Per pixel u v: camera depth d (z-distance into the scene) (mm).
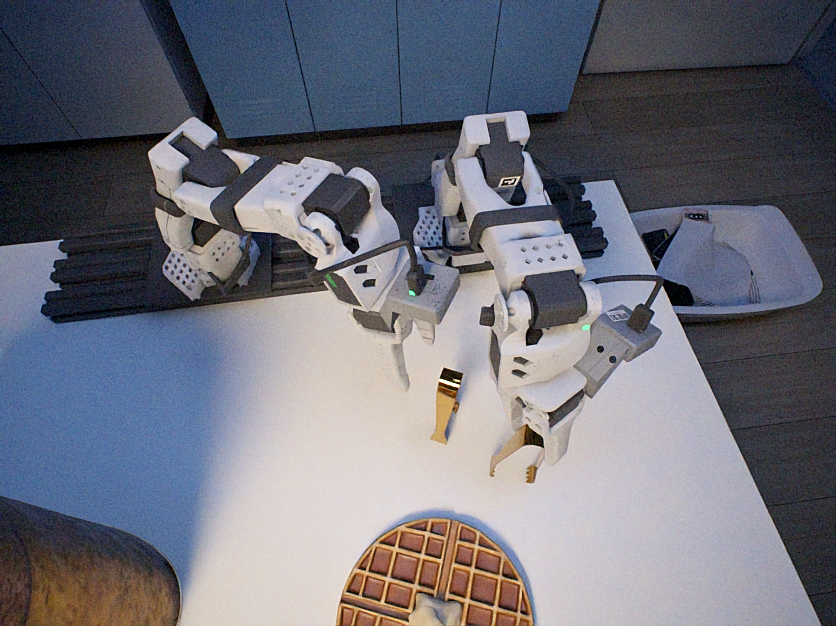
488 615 448
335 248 319
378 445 536
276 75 1525
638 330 344
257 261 613
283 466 524
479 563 469
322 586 469
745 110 1961
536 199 359
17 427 542
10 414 549
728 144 1861
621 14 1851
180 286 575
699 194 1731
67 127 1671
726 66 2089
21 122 1633
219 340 598
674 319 620
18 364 579
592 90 2012
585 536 493
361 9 1391
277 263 646
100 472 519
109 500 505
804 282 1388
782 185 1757
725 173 1784
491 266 645
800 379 1382
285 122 1674
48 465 522
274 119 1658
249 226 353
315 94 1599
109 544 390
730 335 1450
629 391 571
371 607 452
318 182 325
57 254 660
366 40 1469
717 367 1398
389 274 356
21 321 608
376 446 536
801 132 1899
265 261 613
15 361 581
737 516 504
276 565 477
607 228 693
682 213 1508
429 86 1629
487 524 498
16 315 612
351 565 478
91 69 1515
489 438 542
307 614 457
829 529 1187
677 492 516
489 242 348
